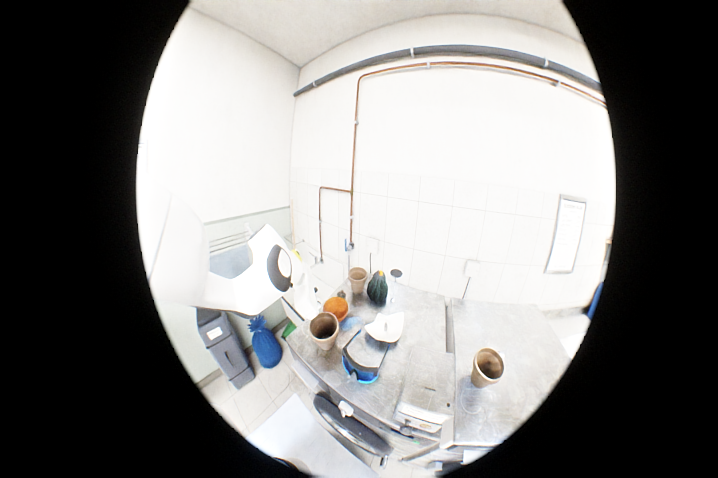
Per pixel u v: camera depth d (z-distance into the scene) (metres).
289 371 0.708
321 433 0.150
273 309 1.042
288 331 1.087
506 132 0.515
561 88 0.292
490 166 0.572
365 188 0.889
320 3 0.553
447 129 0.661
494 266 0.564
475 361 0.230
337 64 0.954
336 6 0.594
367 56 0.834
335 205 1.010
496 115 0.532
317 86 1.046
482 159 0.590
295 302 0.315
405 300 0.629
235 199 0.765
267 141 1.001
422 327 0.471
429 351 0.266
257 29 0.576
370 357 0.354
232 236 0.734
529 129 0.446
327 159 1.032
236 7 0.336
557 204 0.372
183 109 0.312
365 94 0.859
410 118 0.745
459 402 0.176
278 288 0.222
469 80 0.577
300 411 0.193
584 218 0.249
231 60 0.540
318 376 0.274
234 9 0.339
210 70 0.418
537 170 0.440
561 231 0.350
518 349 0.237
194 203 0.455
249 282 0.198
